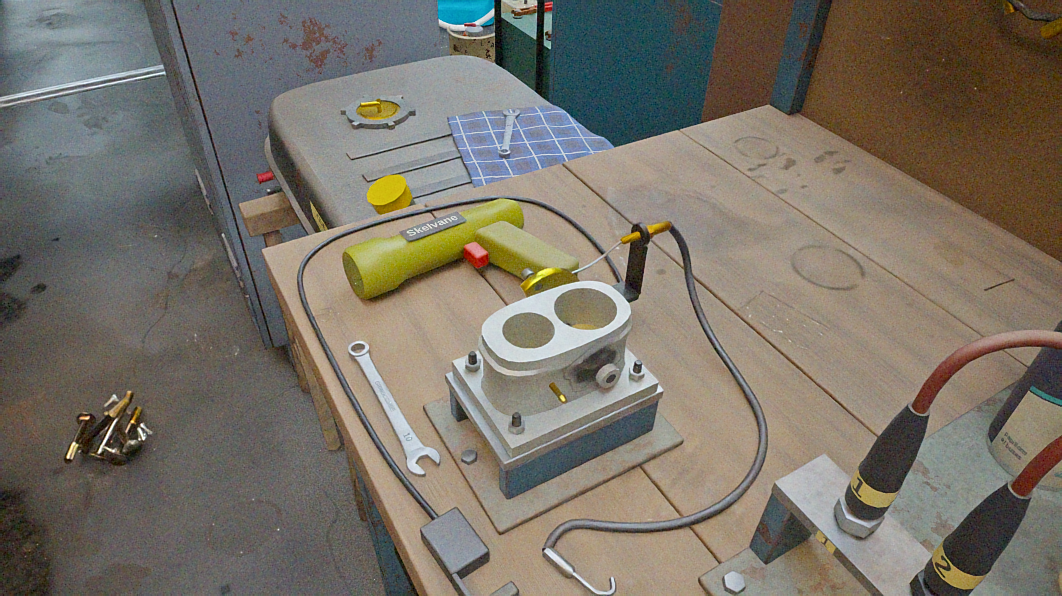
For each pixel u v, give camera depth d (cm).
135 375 175.5
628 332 45.9
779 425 52.6
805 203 75.2
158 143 262.3
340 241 68.7
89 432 156.2
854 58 82.0
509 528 45.4
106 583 134.9
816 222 72.8
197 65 124.3
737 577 42.4
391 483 48.3
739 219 72.6
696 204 74.5
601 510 47.0
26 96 243.8
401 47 141.6
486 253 63.0
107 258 210.4
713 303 62.8
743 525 46.3
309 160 105.9
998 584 42.6
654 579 43.4
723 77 106.9
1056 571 43.3
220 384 173.9
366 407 53.2
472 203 74.0
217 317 191.9
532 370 42.9
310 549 141.5
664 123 146.5
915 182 78.9
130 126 272.0
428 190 99.5
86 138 264.7
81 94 292.6
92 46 330.9
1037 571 43.3
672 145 83.9
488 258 63.5
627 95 154.5
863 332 60.3
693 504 47.5
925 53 74.3
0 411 165.9
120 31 345.2
